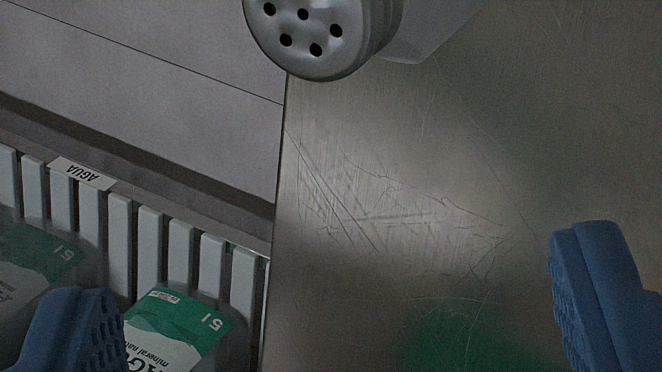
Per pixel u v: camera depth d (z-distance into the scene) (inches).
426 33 13.04
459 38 15.70
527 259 16.83
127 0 65.48
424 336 18.48
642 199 15.48
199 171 68.90
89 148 72.62
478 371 18.27
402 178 17.25
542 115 15.63
